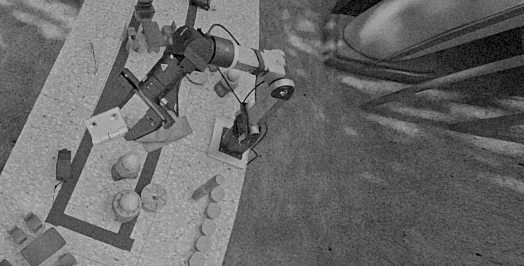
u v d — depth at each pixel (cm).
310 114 183.7
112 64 116.3
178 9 124.8
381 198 158.6
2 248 94.5
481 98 180.0
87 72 115.7
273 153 176.2
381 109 180.7
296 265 148.1
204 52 57.4
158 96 63.8
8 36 224.9
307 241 152.5
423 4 161.6
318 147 173.9
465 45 195.4
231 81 101.2
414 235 151.1
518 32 196.5
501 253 148.5
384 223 153.5
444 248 149.0
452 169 163.7
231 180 95.9
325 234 153.0
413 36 168.9
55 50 217.4
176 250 89.4
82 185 100.3
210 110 106.3
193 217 92.8
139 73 114.1
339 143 173.5
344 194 160.8
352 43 189.2
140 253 90.4
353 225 153.8
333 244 150.6
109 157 103.0
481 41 195.8
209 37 57.3
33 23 227.8
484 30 161.2
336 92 188.4
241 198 168.0
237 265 152.8
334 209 157.9
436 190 159.4
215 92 108.8
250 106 84.7
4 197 100.7
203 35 58.3
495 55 190.9
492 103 178.1
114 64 116.2
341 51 190.7
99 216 96.1
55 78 115.7
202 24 121.1
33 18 229.7
